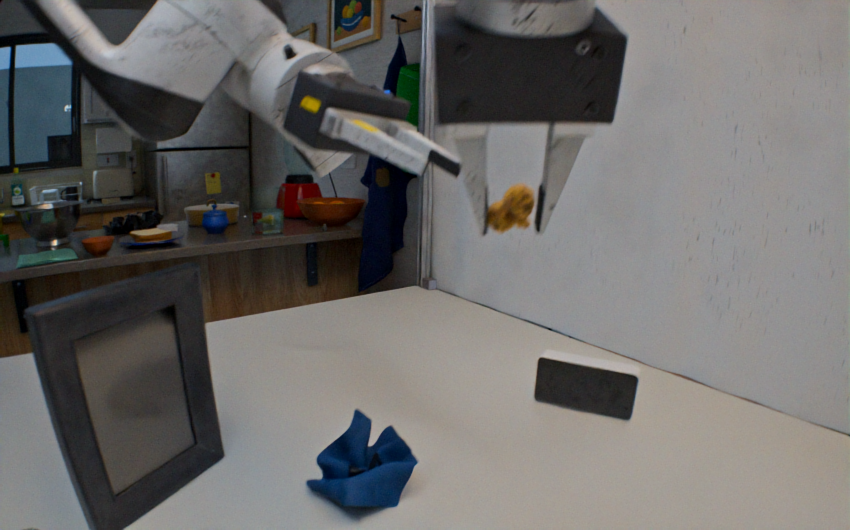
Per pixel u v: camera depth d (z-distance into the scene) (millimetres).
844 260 557
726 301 721
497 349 918
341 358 856
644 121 796
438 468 555
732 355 718
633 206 840
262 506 470
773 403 666
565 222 968
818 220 584
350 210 1655
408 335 977
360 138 341
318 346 905
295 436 607
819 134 562
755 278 677
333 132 346
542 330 1023
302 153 454
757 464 529
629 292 870
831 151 551
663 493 497
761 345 681
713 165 713
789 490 468
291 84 394
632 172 831
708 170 721
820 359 597
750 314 689
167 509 443
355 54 1820
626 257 866
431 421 660
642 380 787
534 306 1066
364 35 1740
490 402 717
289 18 2258
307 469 541
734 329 712
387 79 1548
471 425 652
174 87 365
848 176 536
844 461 500
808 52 548
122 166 2880
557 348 927
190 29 351
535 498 501
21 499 398
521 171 1037
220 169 2743
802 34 549
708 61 683
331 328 1001
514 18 191
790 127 599
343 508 479
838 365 575
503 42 204
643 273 842
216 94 2622
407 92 1388
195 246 1301
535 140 996
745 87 641
